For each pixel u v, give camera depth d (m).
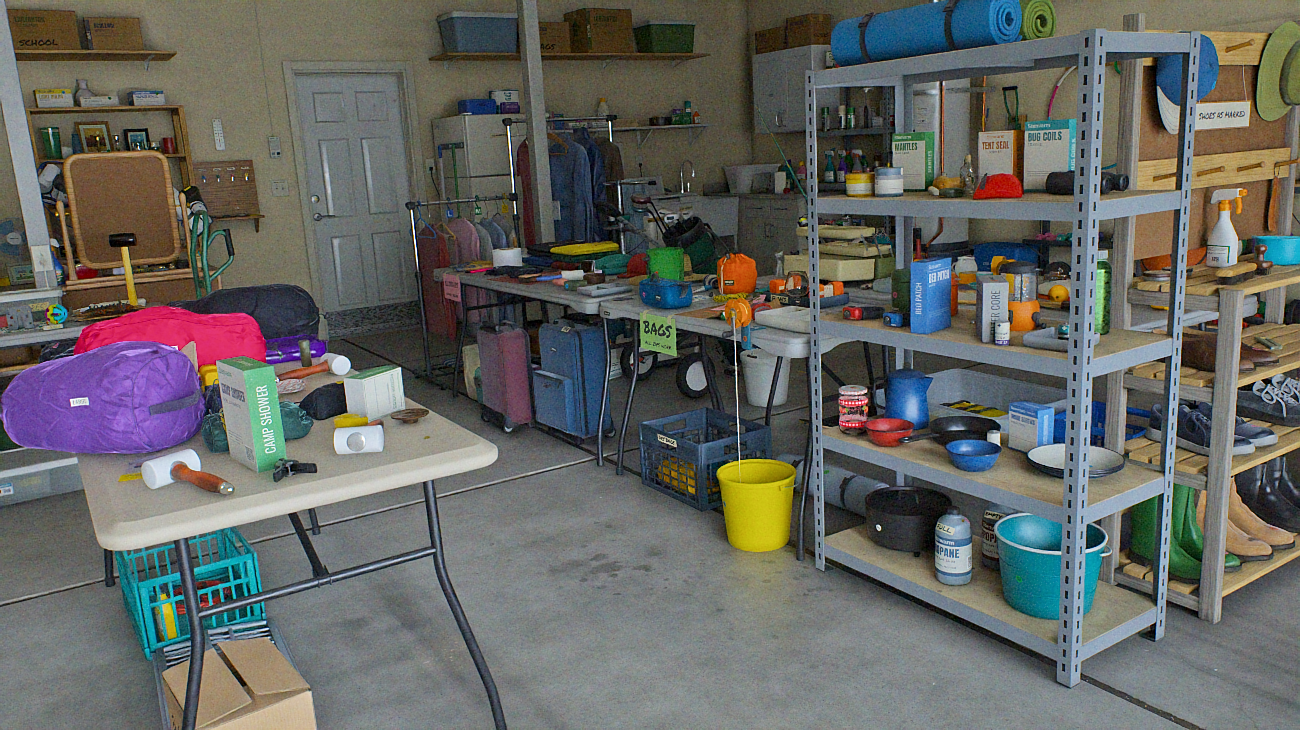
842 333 2.821
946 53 2.357
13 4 6.290
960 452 2.649
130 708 2.512
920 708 2.312
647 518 3.603
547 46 7.976
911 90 2.965
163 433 2.123
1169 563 2.735
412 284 8.123
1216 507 2.561
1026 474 2.520
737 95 9.494
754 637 2.689
